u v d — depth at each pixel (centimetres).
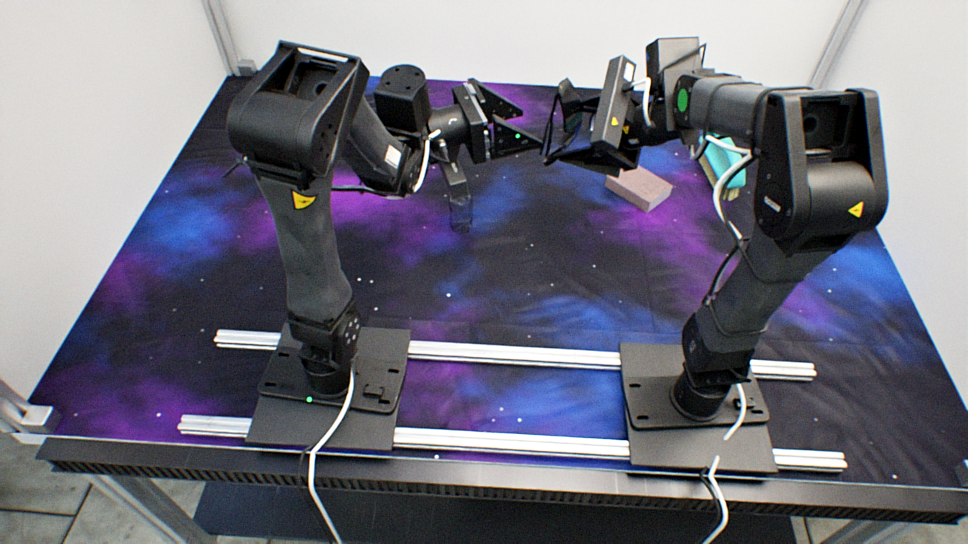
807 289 98.9
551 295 96.4
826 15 120.2
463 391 84.7
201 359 86.7
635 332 92.2
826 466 77.2
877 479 78.2
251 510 128.9
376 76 135.6
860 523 99.7
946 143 92.2
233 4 124.3
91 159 91.7
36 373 83.0
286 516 128.4
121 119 98.2
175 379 84.5
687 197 112.5
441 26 125.9
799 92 51.9
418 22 125.5
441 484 76.6
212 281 96.1
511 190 112.2
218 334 87.4
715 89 63.2
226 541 146.9
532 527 128.5
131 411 81.2
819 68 126.3
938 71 94.8
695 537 128.2
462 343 89.9
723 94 61.7
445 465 78.0
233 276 96.9
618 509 131.6
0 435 162.4
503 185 113.1
